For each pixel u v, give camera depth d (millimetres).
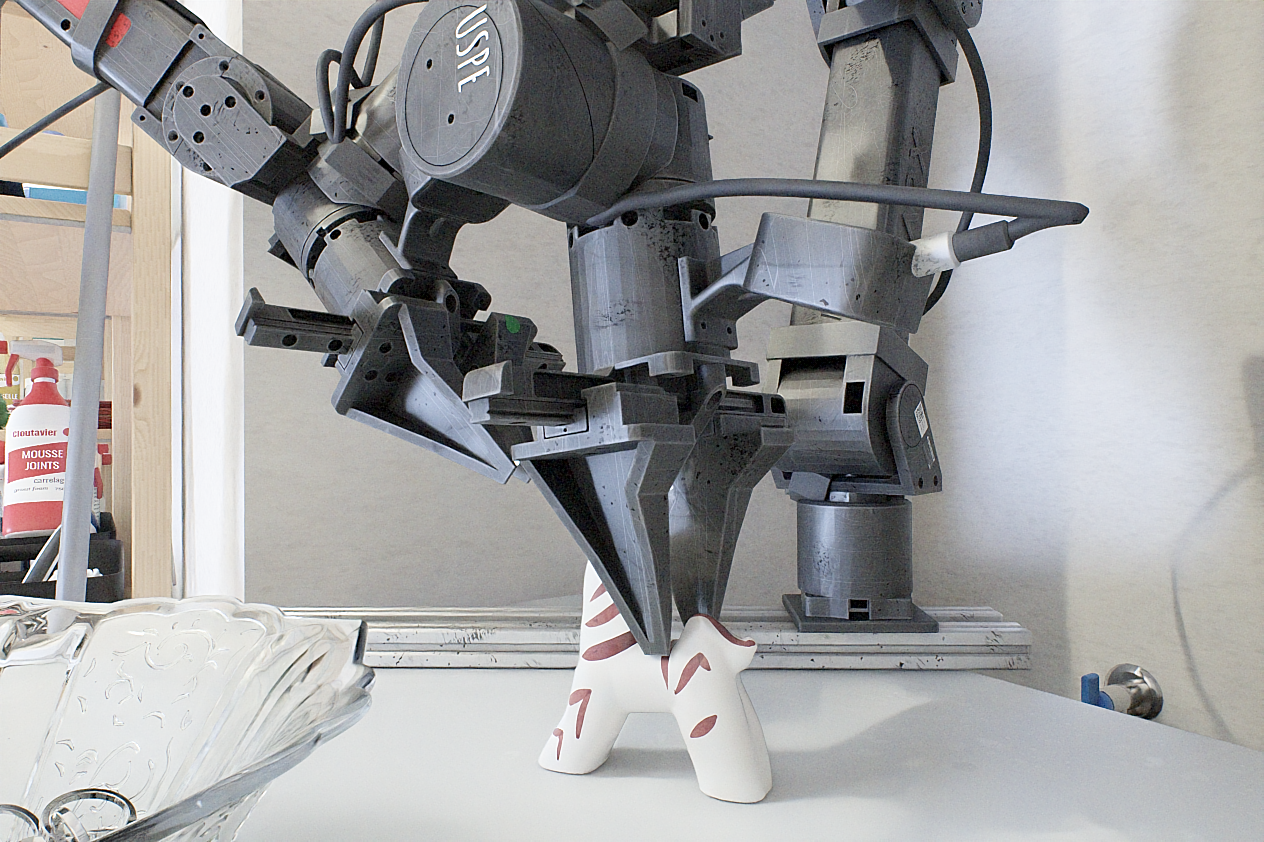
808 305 249
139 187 841
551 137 257
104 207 806
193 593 794
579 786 297
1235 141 637
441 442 359
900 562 437
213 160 410
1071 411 743
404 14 597
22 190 961
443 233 397
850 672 430
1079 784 295
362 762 319
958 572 840
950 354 847
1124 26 705
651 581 284
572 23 264
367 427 579
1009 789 292
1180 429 669
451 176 259
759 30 779
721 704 284
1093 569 727
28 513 1152
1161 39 681
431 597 603
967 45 392
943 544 855
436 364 353
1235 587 637
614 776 305
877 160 451
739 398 356
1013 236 236
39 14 440
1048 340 761
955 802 282
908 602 431
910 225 458
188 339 830
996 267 804
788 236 254
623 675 298
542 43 246
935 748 329
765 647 437
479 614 480
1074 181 741
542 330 653
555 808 280
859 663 432
